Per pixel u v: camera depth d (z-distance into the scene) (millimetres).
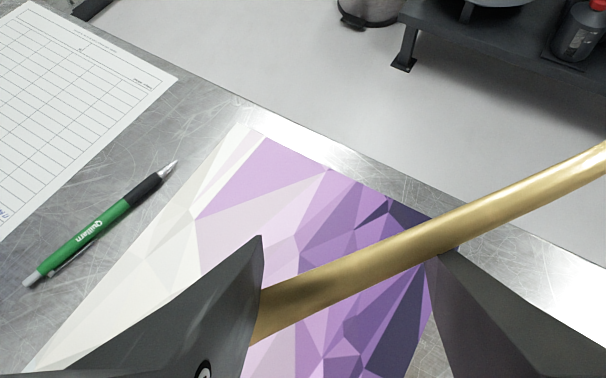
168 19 1821
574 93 1610
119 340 79
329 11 1851
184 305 89
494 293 90
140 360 73
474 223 105
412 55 1715
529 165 1447
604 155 102
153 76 426
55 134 389
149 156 378
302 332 300
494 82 1640
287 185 361
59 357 292
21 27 461
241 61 1697
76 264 327
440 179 1418
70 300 314
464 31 1432
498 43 1402
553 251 333
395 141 1498
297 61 1698
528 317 81
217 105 408
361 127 1529
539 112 1564
